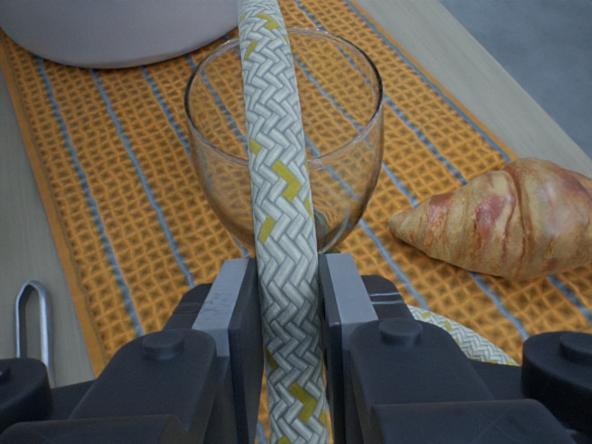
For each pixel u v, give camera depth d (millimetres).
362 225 273
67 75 355
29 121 331
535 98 1518
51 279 268
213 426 57
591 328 235
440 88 327
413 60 343
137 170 303
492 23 1722
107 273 265
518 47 1648
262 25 110
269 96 99
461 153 296
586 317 238
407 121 313
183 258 268
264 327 94
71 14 300
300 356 92
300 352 92
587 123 1453
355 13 375
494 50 1647
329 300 73
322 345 100
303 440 93
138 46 324
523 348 53
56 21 306
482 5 1780
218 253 268
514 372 58
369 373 50
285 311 90
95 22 304
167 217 283
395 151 300
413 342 55
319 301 95
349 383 58
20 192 302
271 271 89
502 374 58
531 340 55
